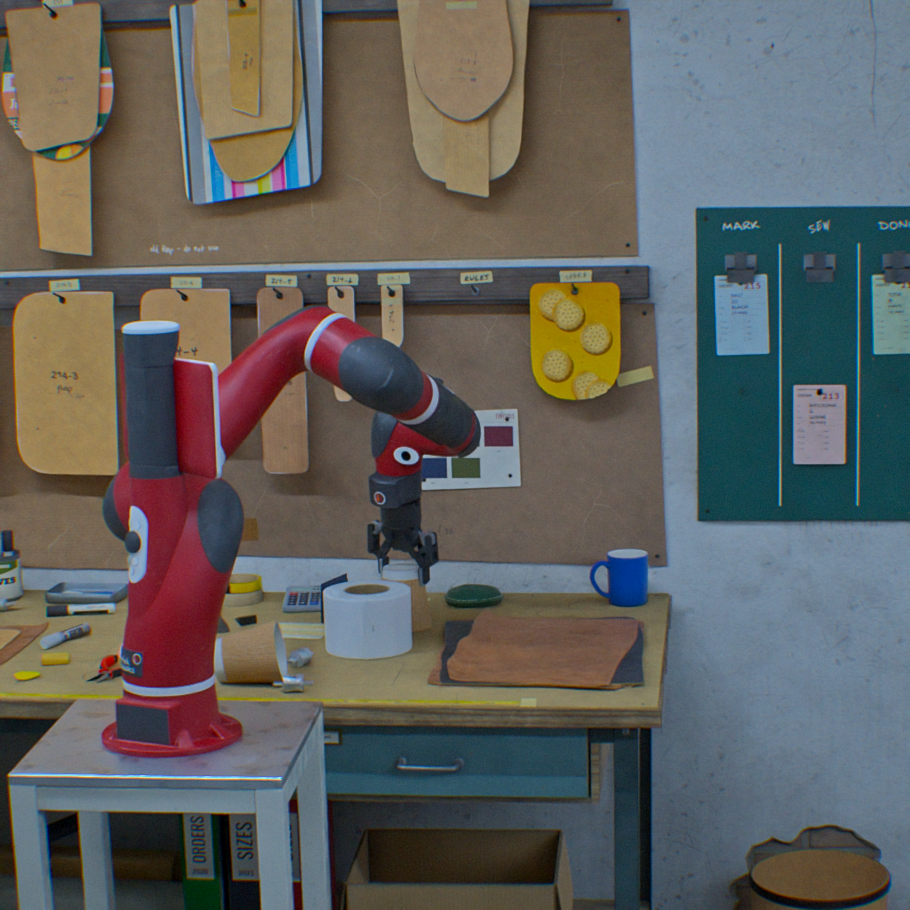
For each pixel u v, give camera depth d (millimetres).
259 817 2857
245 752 2963
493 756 3349
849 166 3862
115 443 4062
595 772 3353
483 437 4026
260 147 3919
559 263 3959
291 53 3875
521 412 4012
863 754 4058
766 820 4105
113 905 3294
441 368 4015
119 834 4273
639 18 3860
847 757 4063
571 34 3874
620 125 3893
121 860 4122
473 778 3360
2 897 4044
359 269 3995
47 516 4162
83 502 4148
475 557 4073
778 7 3826
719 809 4112
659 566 4040
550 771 3343
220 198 3954
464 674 3449
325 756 3383
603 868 4162
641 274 3897
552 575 4068
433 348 4010
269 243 4011
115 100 3998
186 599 2951
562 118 3903
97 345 4032
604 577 4056
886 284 3878
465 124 3867
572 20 3869
